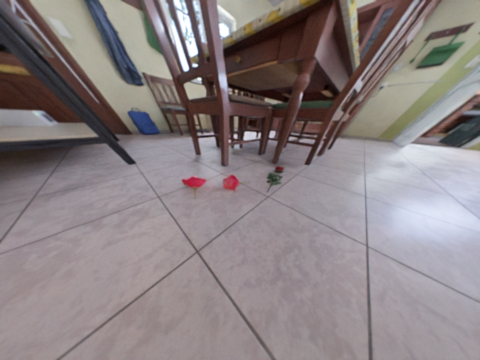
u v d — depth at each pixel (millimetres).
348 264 246
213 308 182
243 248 268
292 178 600
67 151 852
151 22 420
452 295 207
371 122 2026
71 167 615
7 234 276
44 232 284
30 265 223
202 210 371
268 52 464
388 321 177
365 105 1959
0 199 380
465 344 161
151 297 190
